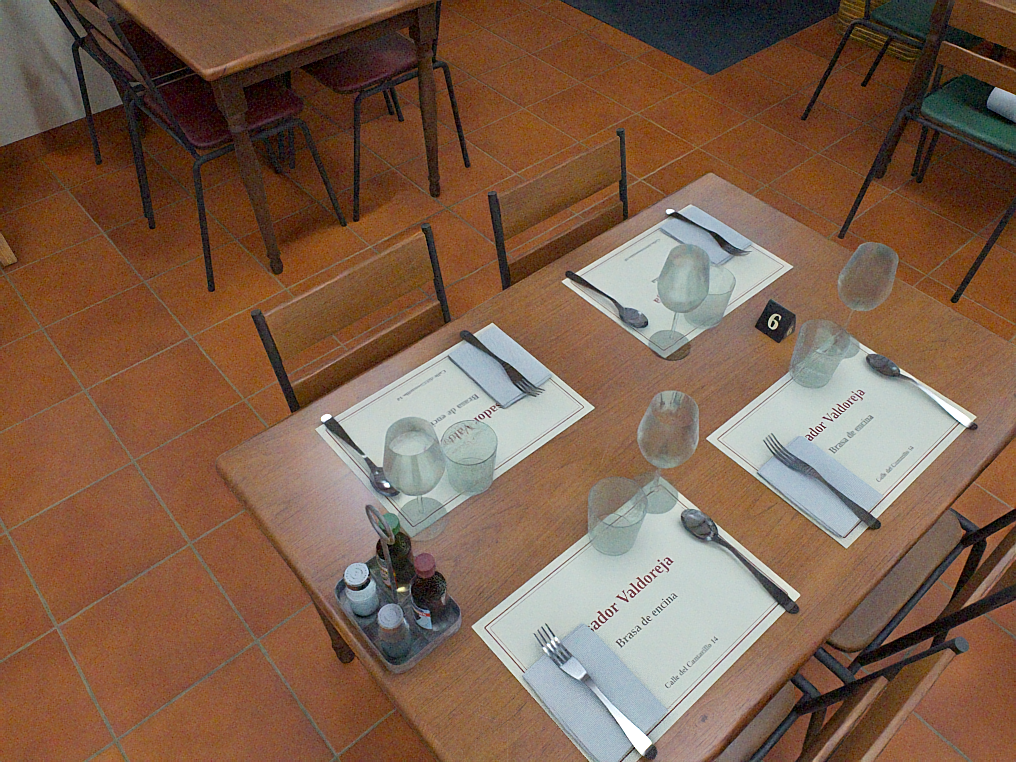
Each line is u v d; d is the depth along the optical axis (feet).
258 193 7.872
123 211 9.394
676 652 3.443
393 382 4.432
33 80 9.581
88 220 9.278
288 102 8.057
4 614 6.128
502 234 5.159
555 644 3.427
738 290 4.948
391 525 3.263
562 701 3.281
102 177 9.831
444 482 4.003
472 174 9.941
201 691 5.760
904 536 3.829
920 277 8.757
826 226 9.327
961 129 7.915
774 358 4.581
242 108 7.214
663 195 9.692
